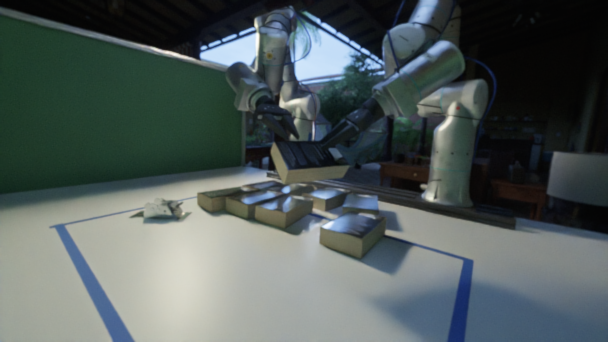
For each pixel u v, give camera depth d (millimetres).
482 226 732
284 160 547
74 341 296
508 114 8467
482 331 335
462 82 793
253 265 475
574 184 954
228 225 665
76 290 385
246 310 357
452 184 812
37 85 901
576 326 351
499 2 4950
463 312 370
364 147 5297
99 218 678
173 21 5205
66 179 993
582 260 546
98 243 538
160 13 5013
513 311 377
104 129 1074
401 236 637
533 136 7729
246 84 702
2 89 838
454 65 539
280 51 765
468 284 440
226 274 443
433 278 455
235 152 1659
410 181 2827
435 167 850
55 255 483
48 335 303
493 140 6964
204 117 1448
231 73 799
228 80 821
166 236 585
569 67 7057
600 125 5645
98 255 489
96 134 1054
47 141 938
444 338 321
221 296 385
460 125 786
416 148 10808
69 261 464
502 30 6319
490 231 695
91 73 1019
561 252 582
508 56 7902
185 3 4502
